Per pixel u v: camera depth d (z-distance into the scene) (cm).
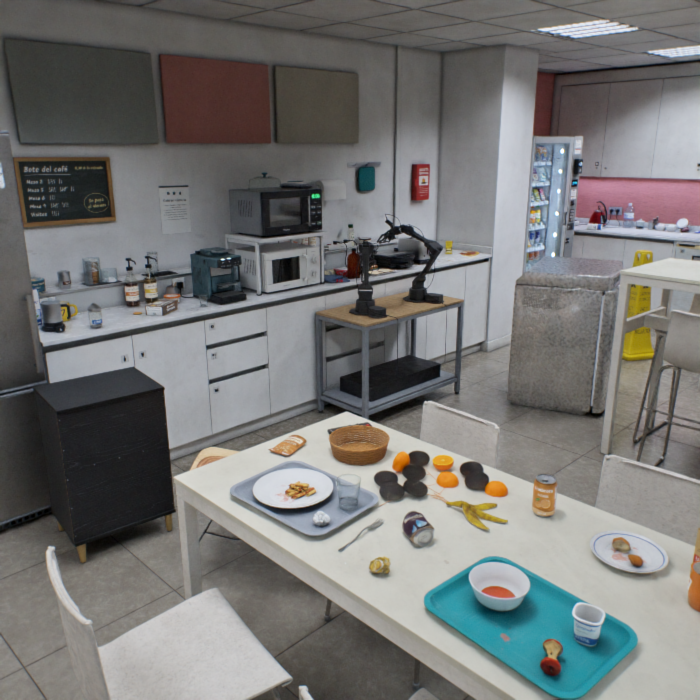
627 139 713.5
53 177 370.1
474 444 253.8
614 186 766.1
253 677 176.8
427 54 560.5
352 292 469.5
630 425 444.3
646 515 216.7
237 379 413.7
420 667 239.6
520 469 384.5
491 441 245.6
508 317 617.8
